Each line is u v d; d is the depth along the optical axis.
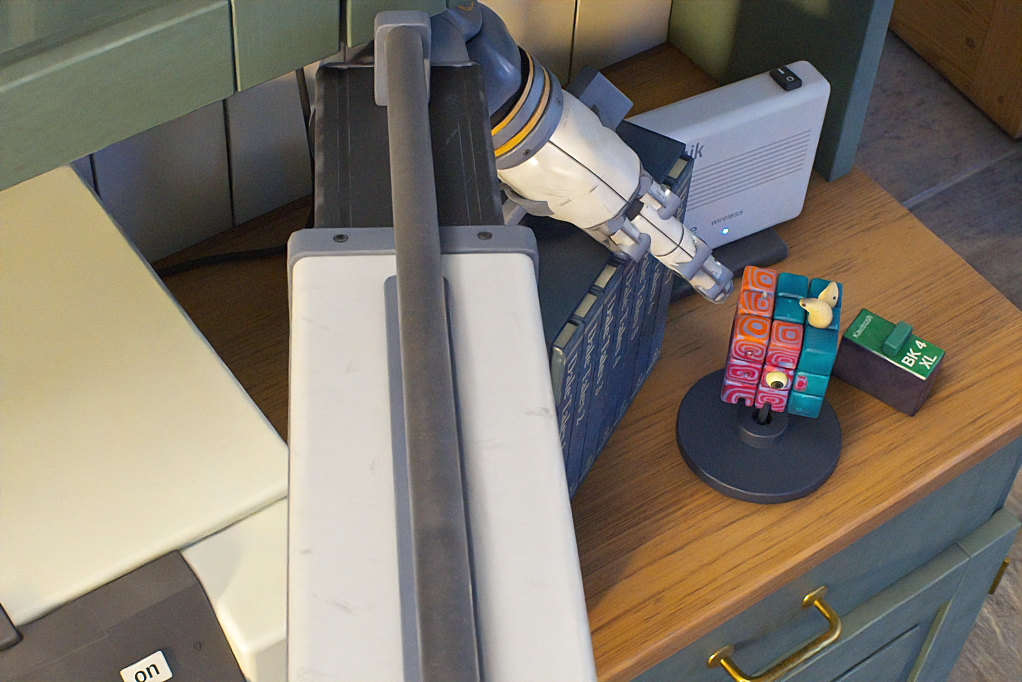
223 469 0.880
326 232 0.631
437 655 0.449
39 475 0.871
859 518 1.090
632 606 1.039
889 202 1.276
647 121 1.113
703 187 1.155
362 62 0.739
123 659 0.821
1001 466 1.218
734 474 1.094
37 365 0.917
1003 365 1.179
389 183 0.672
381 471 0.541
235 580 0.853
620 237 0.910
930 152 2.511
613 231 0.903
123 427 0.894
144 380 0.915
